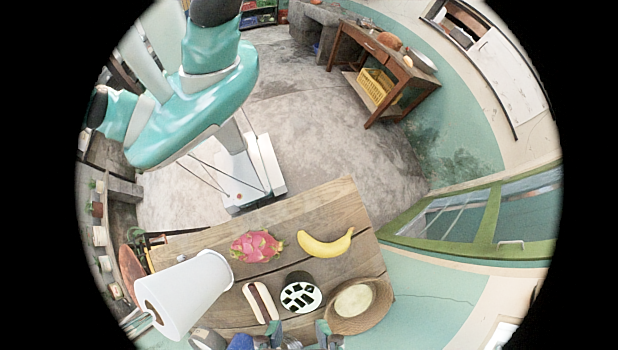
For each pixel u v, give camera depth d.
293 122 1.253
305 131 1.254
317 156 1.222
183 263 0.157
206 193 0.968
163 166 0.189
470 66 0.367
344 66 1.632
